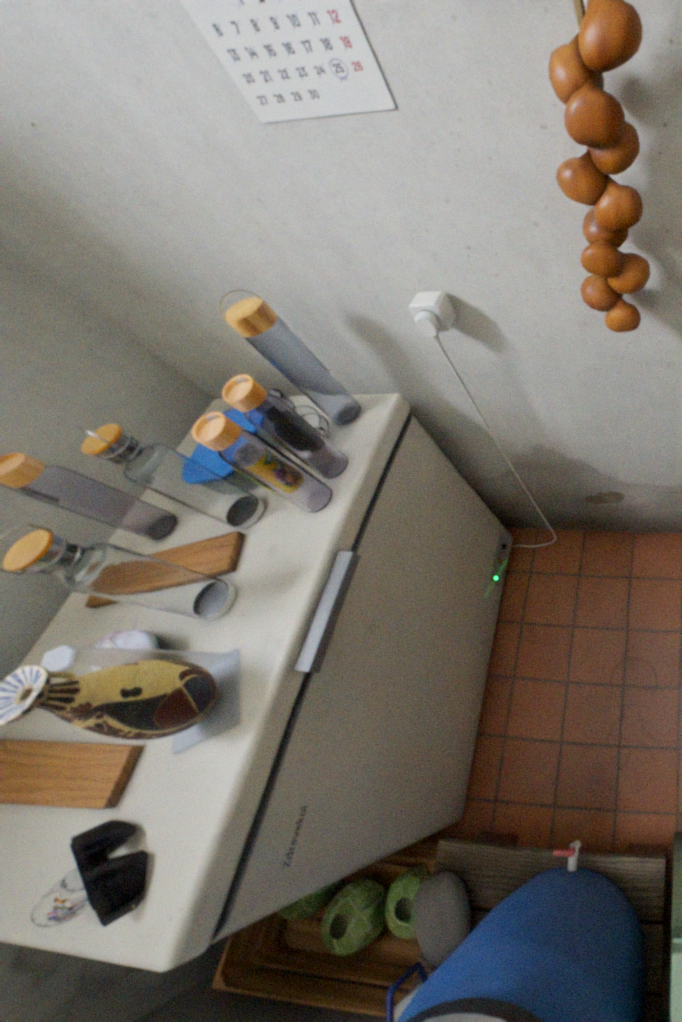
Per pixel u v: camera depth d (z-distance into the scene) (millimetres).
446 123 458
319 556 651
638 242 615
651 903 856
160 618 584
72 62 370
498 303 713
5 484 466
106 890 383
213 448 509
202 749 494
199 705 472
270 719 533
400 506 868
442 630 1042
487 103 442
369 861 717
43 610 615
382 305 703
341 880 1003
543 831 1122
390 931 964
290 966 859
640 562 1568
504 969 482
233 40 368
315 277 642
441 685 1025
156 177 482
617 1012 505
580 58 365
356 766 704
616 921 702
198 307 681
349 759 688
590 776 1205
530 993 453
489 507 1470
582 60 367
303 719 595
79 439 663
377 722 772
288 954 900
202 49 373
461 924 778
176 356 790
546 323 758
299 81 405
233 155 468
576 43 356
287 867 542
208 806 461
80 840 403
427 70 409
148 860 425
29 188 478
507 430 1061
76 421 658
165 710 433
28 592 597
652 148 493
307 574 634
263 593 614
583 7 333
